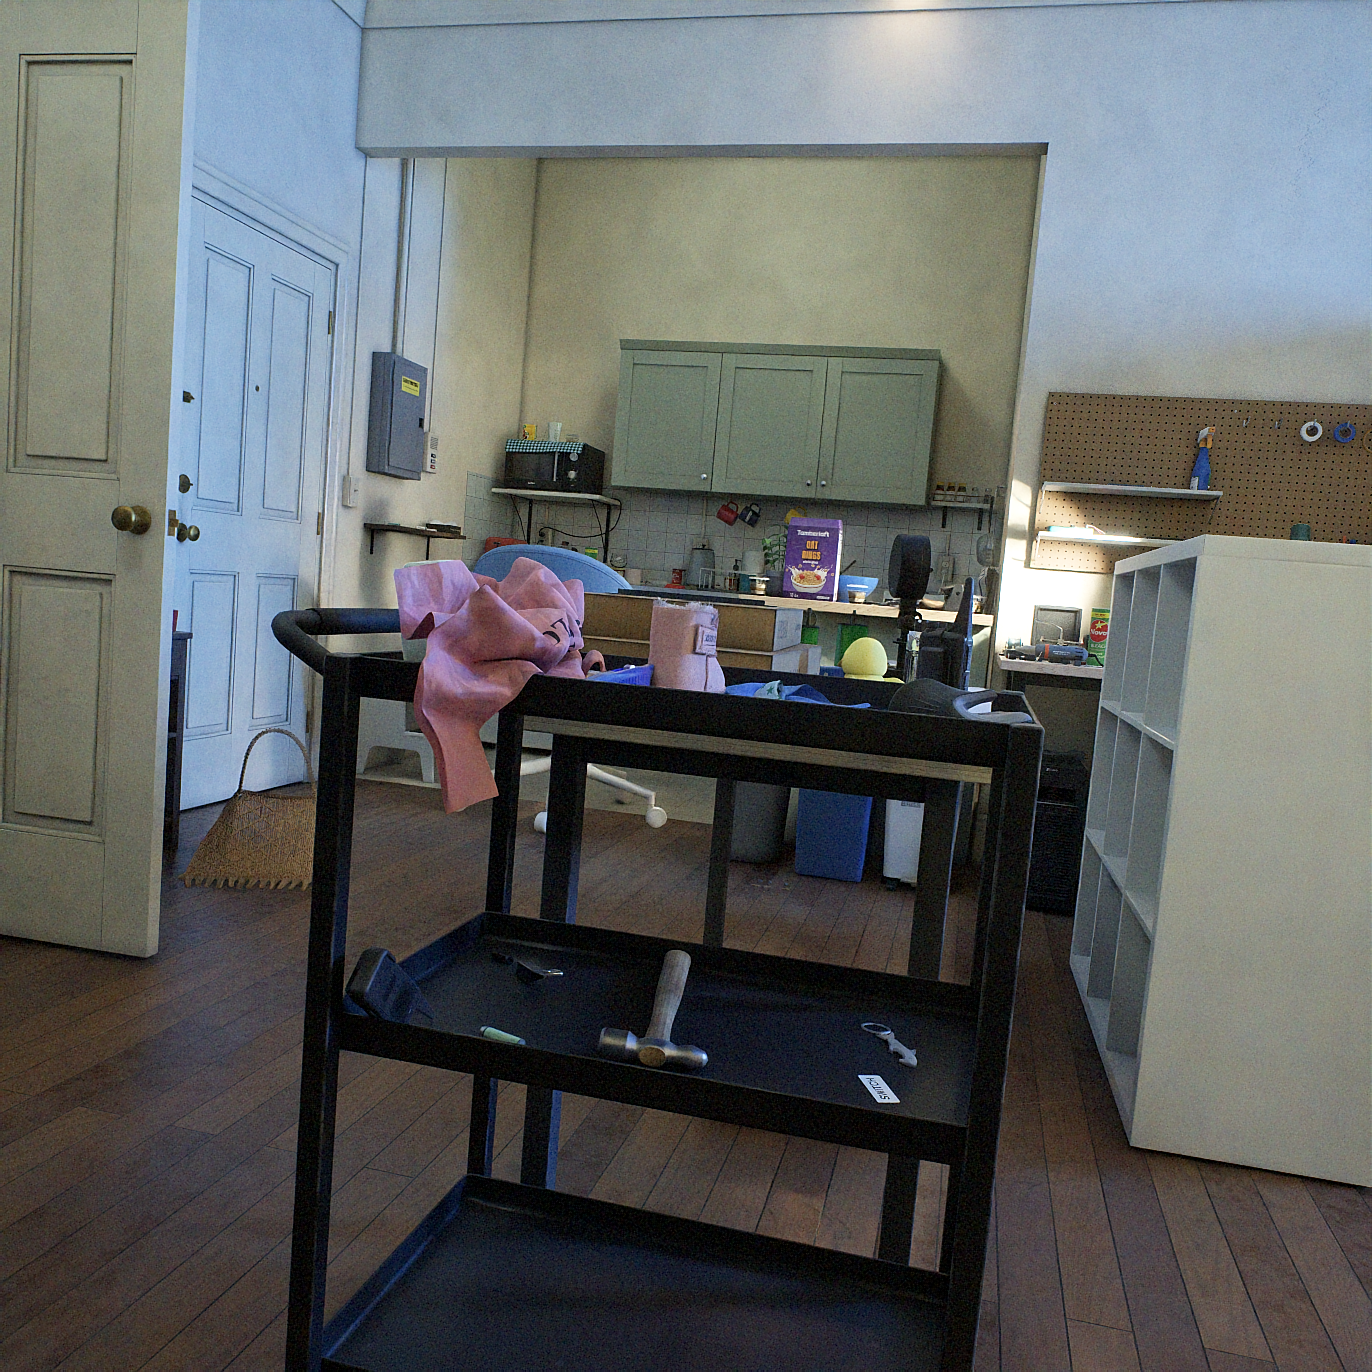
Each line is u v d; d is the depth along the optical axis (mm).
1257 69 3925
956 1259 963
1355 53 3853
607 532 6436
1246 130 3945
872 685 1355
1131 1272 1680
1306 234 3922
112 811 2586
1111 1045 2427
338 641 4976
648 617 1562
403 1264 1357
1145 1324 1557
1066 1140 2090
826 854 3902
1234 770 1994
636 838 4290
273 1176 1746
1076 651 3500
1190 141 3988
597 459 6348
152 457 2505
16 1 2496
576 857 1596
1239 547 1968
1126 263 4061
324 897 1080
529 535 6649
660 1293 1354
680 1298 1347
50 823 2636
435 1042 1093
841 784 1492
